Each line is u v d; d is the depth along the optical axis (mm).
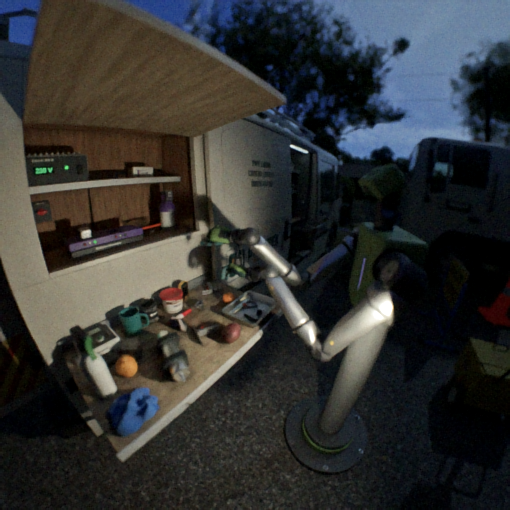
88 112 499
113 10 204
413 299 451
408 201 3003
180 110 652
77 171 707
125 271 815
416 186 2799
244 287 1530
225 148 1131
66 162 663
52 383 719
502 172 1975
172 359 586
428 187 2666
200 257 1182
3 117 369
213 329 817
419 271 450
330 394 952
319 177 2756
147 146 1111
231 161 1190
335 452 905
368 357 758
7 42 311
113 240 825
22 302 490
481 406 905
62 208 810
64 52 250
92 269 692
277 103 688
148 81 436
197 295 1090
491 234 2247
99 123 594
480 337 1661
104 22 221
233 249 1339
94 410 437
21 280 485
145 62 359
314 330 675
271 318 926
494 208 2149
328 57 6786
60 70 291
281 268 867
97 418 418
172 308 914
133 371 564
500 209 2098
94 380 448
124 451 356
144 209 1200
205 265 1229
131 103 525
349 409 889
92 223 953
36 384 653
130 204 1116
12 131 401
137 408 450
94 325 713
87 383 513
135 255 843
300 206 2850
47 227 767
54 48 231
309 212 2881
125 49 301
